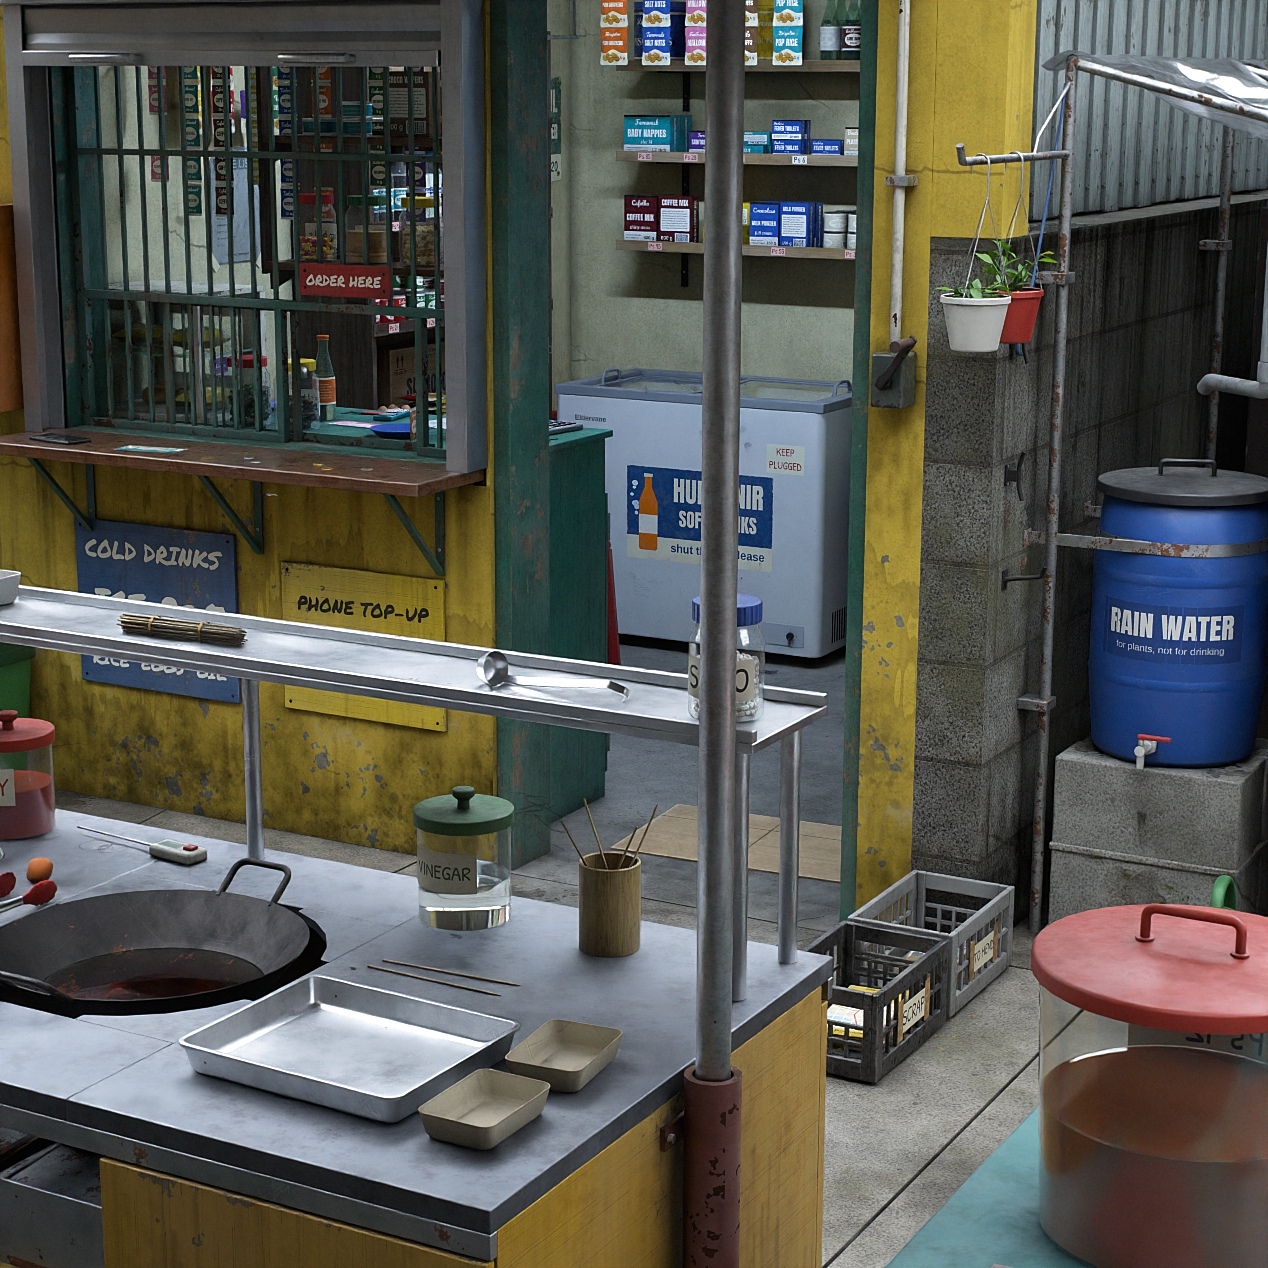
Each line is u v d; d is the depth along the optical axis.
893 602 5.040
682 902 5.453
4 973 2.613
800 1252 2.808
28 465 6.133
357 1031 2.558
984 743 5.015
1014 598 5.077
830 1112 4.348
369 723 5.767
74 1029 2.571
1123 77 4.814
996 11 4.689
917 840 5.121
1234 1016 2.110
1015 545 5.045
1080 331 5.256
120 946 2.939
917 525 4.980
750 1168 2.656
